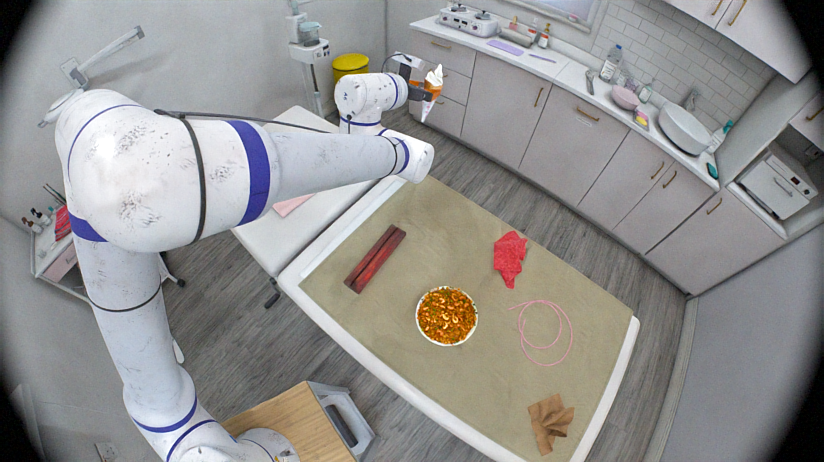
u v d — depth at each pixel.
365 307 0.830
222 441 0.410
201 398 1.181
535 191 2.038
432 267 0.906
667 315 1.487
